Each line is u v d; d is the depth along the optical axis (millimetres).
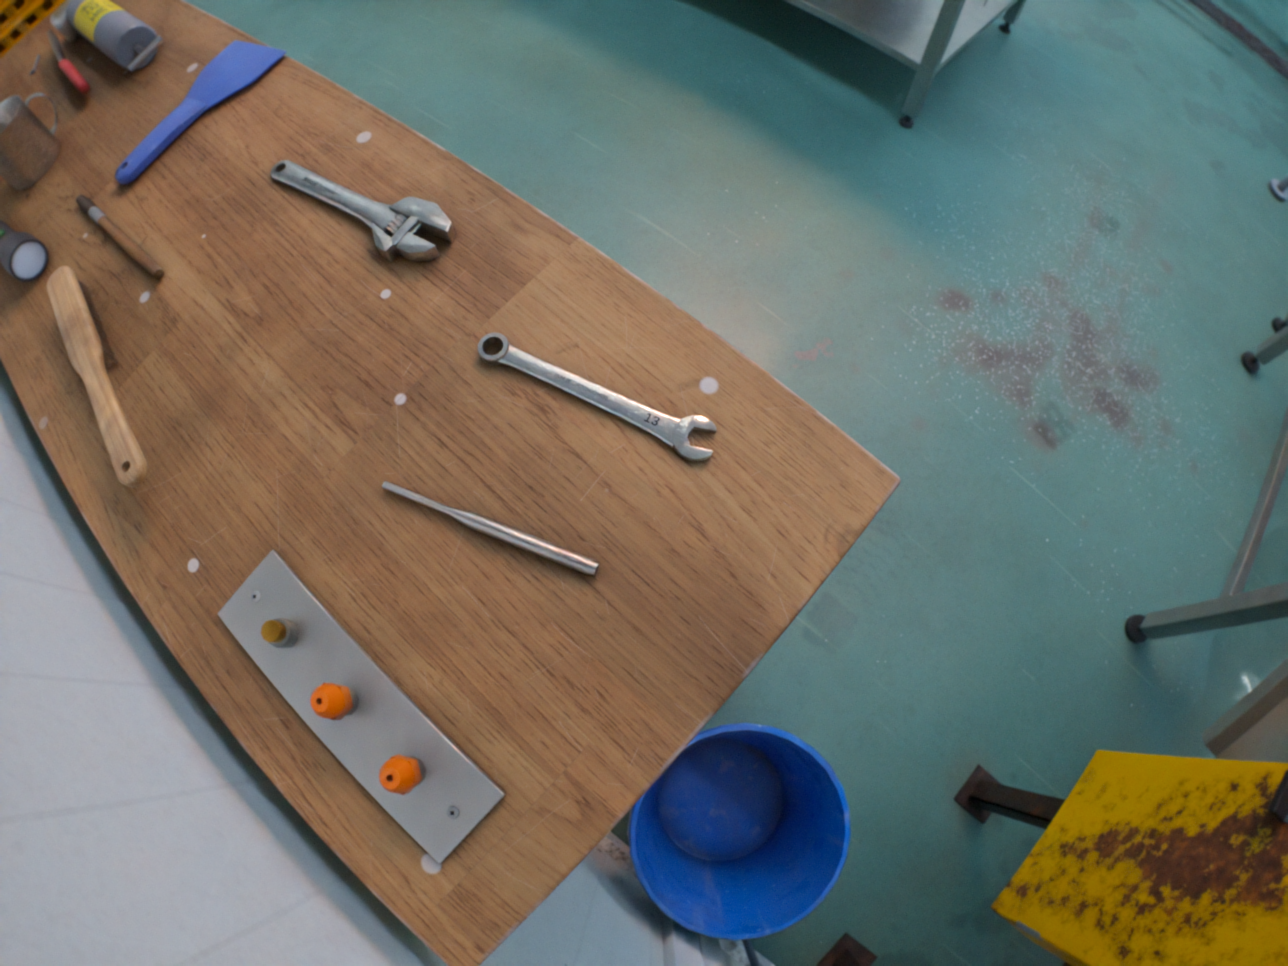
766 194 1425
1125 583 1167
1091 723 1100
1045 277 1355
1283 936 283
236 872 336
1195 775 492
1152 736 1084
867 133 1474
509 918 351
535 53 1584
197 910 281
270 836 397
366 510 419
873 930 1026
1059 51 1583
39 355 469
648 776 372
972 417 1269
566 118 1508
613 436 426
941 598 1178
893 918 1030
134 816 300
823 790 889
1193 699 1096
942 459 1248
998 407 1273
